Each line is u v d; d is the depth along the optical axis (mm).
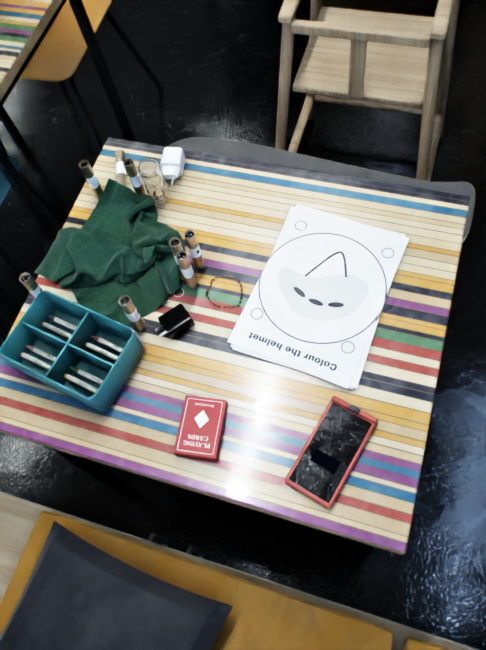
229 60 2354
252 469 901
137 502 1637
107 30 2518
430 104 1431
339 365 952
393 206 1079
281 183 1131
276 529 1565
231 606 996
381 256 1030
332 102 2023
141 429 949
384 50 1558
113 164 1201
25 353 1011
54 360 999
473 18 2300
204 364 986
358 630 1003
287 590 1088
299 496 876
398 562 1497
